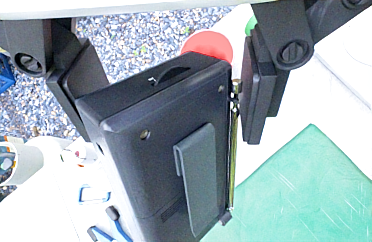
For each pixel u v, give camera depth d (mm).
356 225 384
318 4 64
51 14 54
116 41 1551
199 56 113
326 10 65
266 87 77
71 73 89
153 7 51
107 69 1514
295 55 72
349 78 426
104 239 473
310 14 66
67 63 90
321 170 413
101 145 87
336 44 445
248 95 87
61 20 92
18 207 564
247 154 458
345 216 391
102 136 78
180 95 88
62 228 521
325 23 68
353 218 388
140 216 102
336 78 448
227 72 102
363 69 423
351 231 384
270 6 60
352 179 396
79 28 1651
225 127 118
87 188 530
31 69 84
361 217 384
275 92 88
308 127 438
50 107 1560
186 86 91
